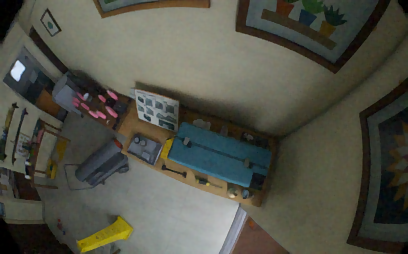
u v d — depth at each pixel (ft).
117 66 2.862
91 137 6.106
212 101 3.119
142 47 2.017
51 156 5.462
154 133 3.650
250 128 3.741
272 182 3.136
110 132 6.224
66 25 1.321
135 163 5.714
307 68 1.362
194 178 3.258
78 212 4.474
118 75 3.342
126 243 4.267
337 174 1.191
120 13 1.228
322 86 1.469
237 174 2.147
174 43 1.790
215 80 2.370
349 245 0.479
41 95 4.886
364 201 0.581
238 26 1.197
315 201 1.400
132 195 5.192
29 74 3.913
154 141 3.572
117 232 3.762
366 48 0.597
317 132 1.958
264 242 4.476
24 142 2.730
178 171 3.311
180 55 2.018
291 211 1.845
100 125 6.364
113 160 4.899
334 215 0.936
